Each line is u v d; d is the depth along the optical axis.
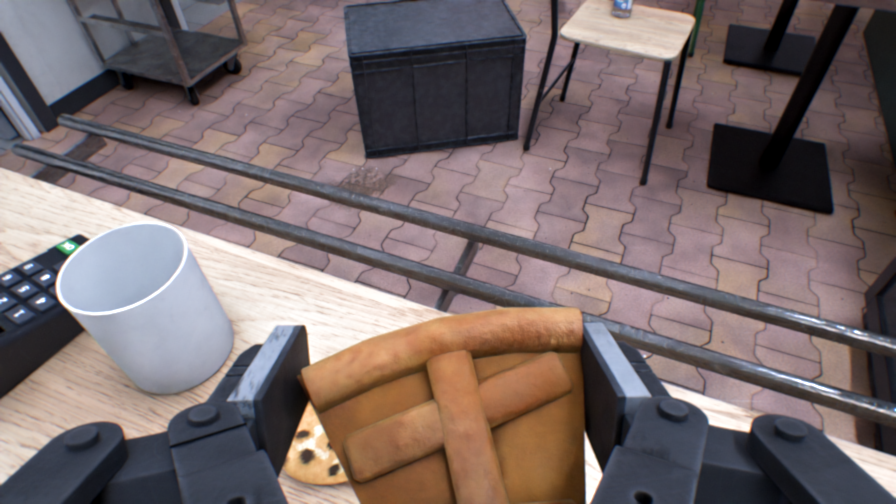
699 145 2.062
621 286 1.599
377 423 0.124
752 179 1.873
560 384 0.127
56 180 0.837
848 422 1.294
